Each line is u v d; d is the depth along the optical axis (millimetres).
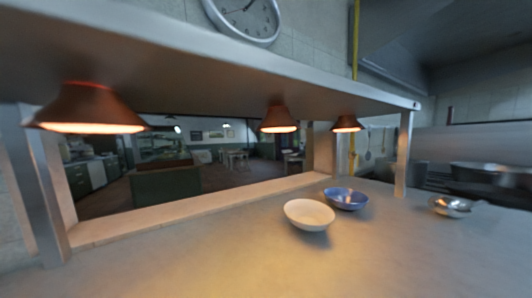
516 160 870
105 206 2147
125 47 120
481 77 1358
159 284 249
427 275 249
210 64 151
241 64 155
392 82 1173
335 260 286
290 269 269
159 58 138
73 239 374
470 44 1161
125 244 351
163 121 5420
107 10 101
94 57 132
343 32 812
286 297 222
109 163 3358
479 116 1763
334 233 365
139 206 1434
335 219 426
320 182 775
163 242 353
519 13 868
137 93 233
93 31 102
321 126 933
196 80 190
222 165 5265
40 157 277
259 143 7062
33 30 99
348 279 247
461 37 1071
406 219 414
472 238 332
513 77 1558
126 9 106
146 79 182
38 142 277
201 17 440
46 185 282
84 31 102
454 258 281
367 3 738
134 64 147
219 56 142
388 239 338
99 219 468
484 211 442
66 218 415
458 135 1043
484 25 957
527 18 910
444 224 386
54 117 159
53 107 167
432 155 1165
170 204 563
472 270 256
